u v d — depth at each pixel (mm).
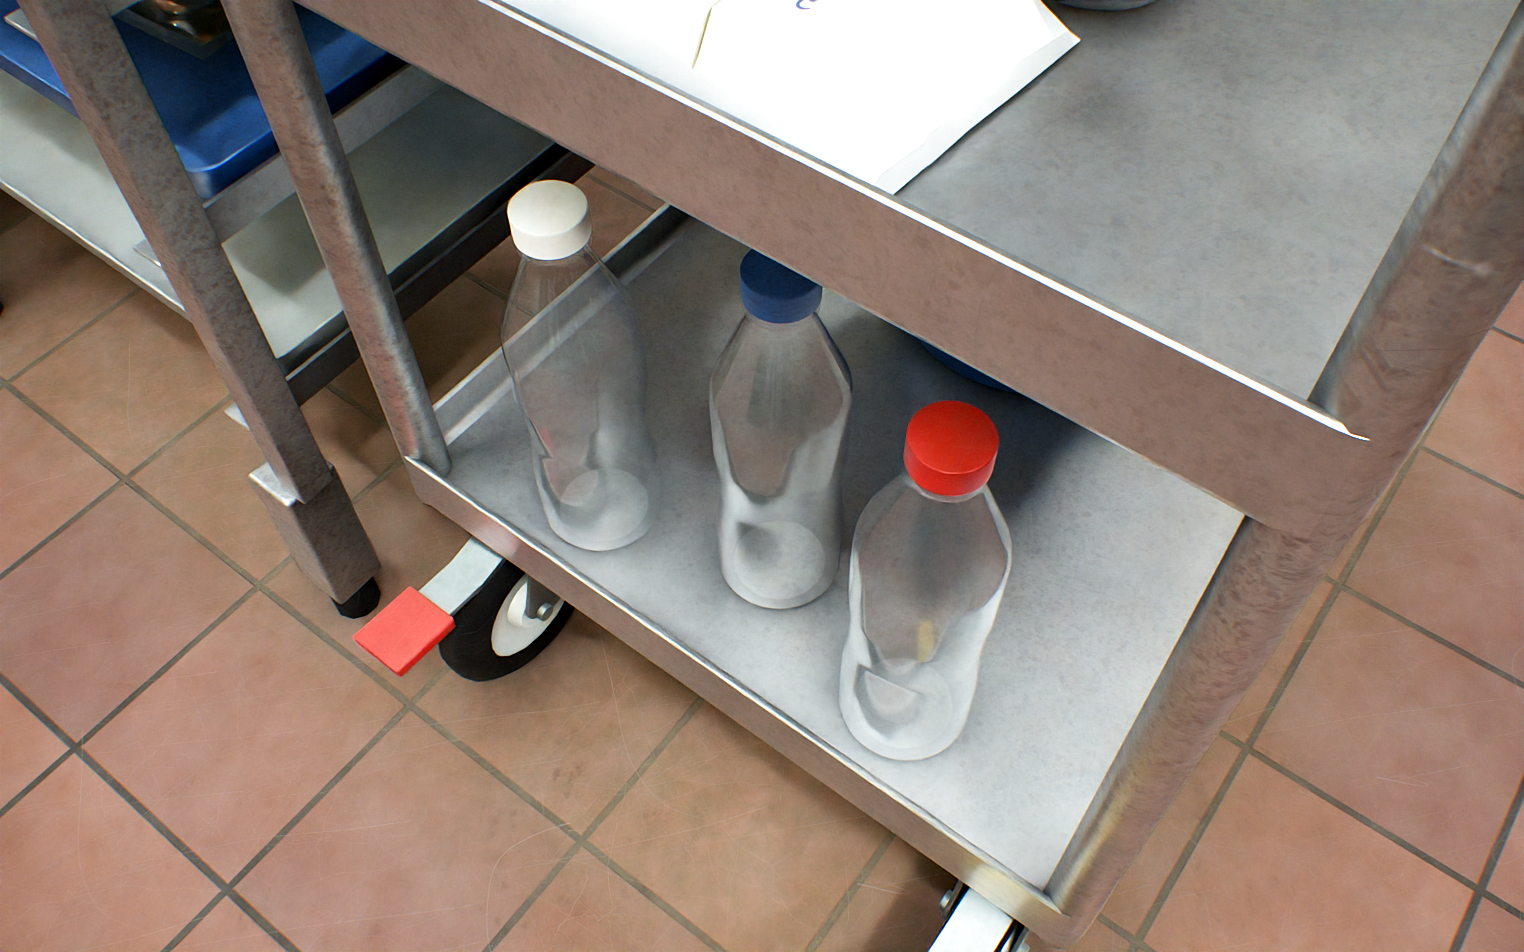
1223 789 802
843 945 747
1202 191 356
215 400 988
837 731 627
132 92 527
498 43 377
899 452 726
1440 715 830
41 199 825
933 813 603
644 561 685
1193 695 379
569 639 866
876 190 320
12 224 1103
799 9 350
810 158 327
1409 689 841
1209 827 788
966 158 364
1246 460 300
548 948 747
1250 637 346
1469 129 221
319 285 779
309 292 776
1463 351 252
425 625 725
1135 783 436
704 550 689
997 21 367
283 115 508
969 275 317
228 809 797
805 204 338
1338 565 897
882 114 346
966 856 574
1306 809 794
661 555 687
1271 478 298
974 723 629
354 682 848
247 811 797
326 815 795
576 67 361
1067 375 319
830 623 662
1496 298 239
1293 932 750
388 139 858
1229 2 406
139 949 748
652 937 751
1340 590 885
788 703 636
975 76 364
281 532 804
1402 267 244
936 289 328
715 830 788
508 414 744
